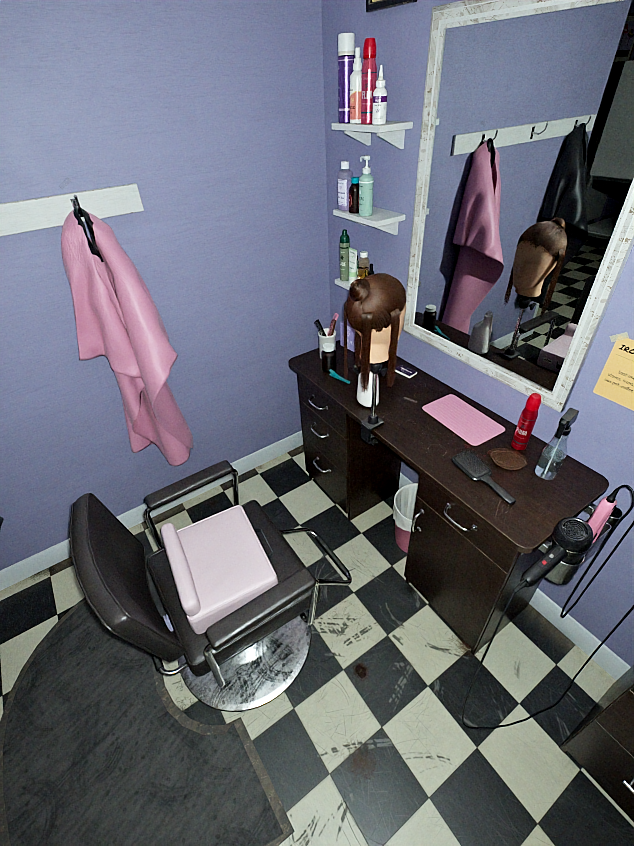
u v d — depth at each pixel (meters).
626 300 1.091
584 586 1.574
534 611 1.823
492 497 1.287
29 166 1.324
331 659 1.712
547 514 1.228
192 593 1.245
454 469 1.385
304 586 1.215
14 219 1.354
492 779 1.398
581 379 1.274
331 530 2.203
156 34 1.333
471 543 1.385
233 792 1.396
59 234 1.456
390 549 2.097
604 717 1.181
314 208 1.945
